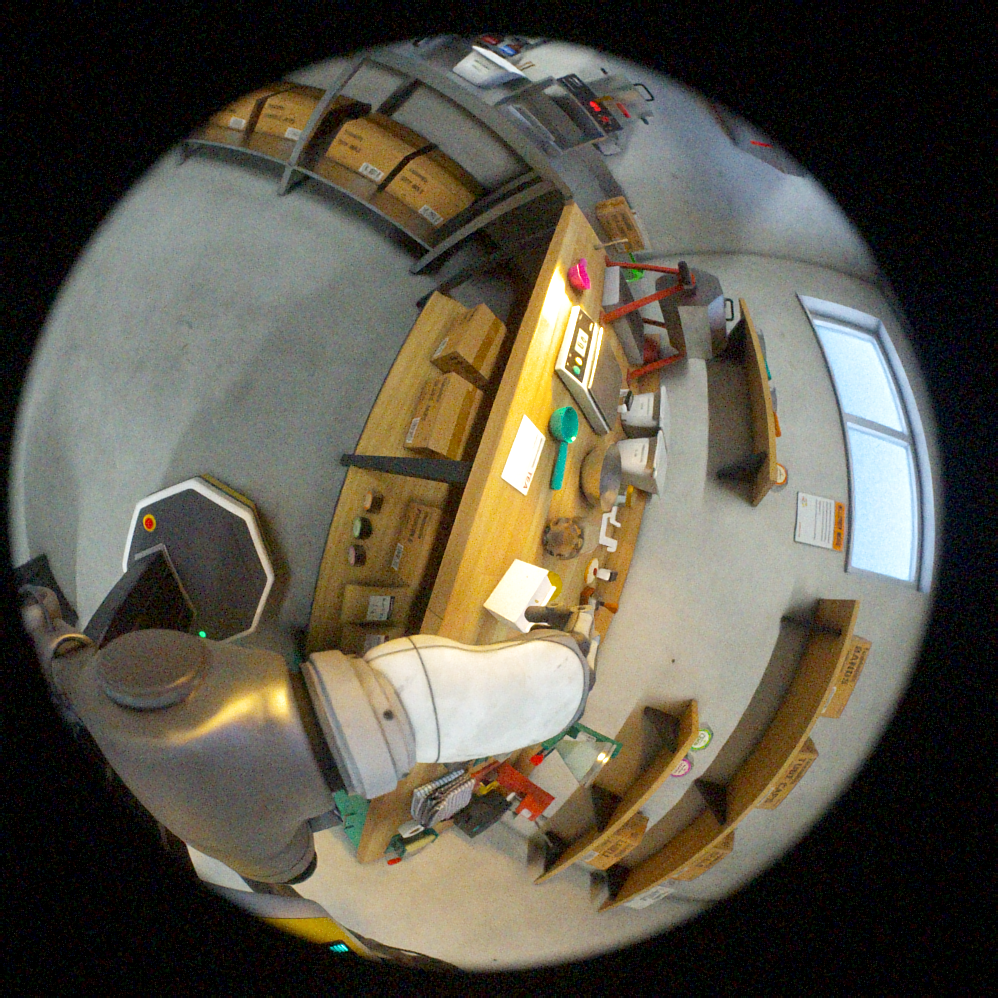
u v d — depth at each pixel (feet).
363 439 2.983
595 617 2.540
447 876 0.961
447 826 1.766
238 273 1.662
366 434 2.997
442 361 3.285
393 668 0.290
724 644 1.596
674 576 2.169
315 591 2.853
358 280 2.866
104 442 0.912
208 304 1.553
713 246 1.926
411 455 3.482
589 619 0.511
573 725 1.727
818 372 1.087
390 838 1.093
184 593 1.500
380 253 2.917
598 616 2.522
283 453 2.820
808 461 1.283
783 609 1.252
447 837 1.667
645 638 2.171
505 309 4.972
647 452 2.031
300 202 1.681
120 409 1.032
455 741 0.269
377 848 0.987
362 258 2.768
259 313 2.108
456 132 1.373
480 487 1.198
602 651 2.421
